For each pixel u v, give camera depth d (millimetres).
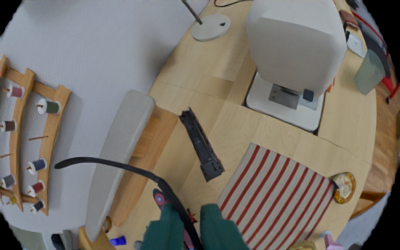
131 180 364
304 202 186
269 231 198
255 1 113
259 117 275
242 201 243
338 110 193
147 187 351
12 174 123
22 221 124
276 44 124
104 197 271
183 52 432
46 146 218
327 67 100
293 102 248
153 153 353
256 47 148
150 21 355
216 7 441
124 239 324
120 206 360
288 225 185
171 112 363
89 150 359
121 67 356
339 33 63
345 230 157
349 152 162
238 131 288
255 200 232
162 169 345
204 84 359
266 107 273
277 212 205
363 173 127
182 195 302
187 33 457
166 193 77
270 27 109
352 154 156
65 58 221
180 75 406
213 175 236
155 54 428
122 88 386
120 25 293
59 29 173
